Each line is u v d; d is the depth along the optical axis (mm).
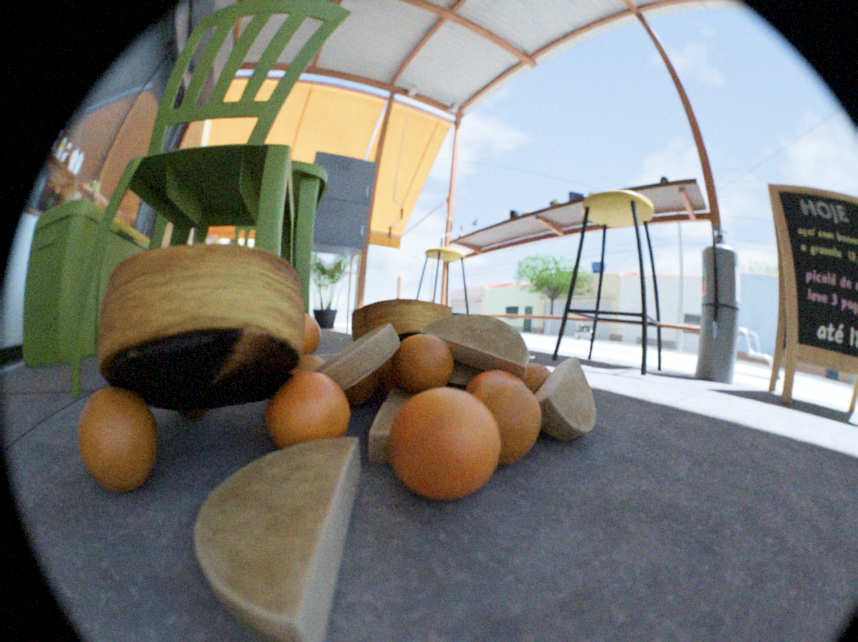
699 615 59
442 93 2503
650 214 857
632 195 784
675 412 396
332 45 1405
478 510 157
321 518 94
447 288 2275
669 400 491
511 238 2193
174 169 257
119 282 70
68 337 273
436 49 1693
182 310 93
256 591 52
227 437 200
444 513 152
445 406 148
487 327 338
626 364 1308
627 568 101
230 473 149
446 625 78
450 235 3141
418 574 104
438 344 296
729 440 255
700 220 1023
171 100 137
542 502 166
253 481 110
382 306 416
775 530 85
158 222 468
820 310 368
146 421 99
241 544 69
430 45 1628
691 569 88
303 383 180
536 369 322
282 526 84
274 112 286
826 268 322
